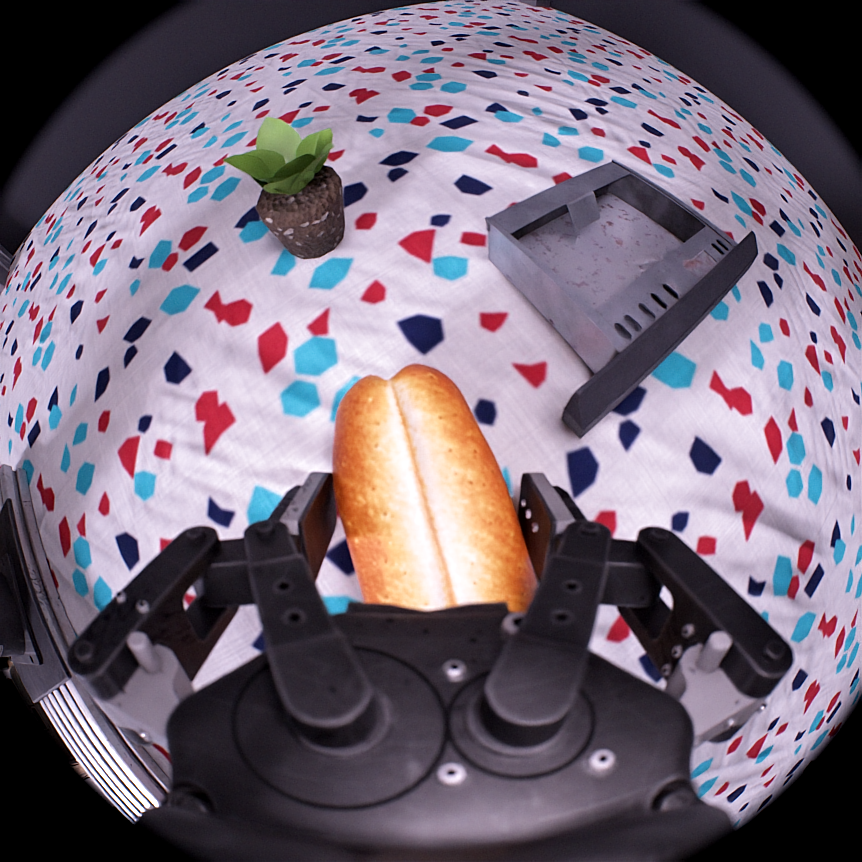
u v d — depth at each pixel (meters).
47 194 0.229
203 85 0.277
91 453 0.173
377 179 0.210
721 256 0.153
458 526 0.113
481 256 0.195
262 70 0.270
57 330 0.196
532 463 0.170
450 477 0.117
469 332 0.184
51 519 0.163
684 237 0.185
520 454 0.171
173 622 0.063
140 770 0.106
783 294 0.194
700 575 0.071
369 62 0.257
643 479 0.168
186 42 0.203
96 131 0.223
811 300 0.195
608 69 0.262
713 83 0.257
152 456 0.172
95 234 0.218
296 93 0.246
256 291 0.192
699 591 0.066
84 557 0.158
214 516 0.166
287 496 0.120
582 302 0.148
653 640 0.076
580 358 0.181
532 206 0.171
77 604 0.150
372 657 0.057
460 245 0.196
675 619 0.069
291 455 0.172
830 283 0.201
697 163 0.223
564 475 0.169
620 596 0.089
